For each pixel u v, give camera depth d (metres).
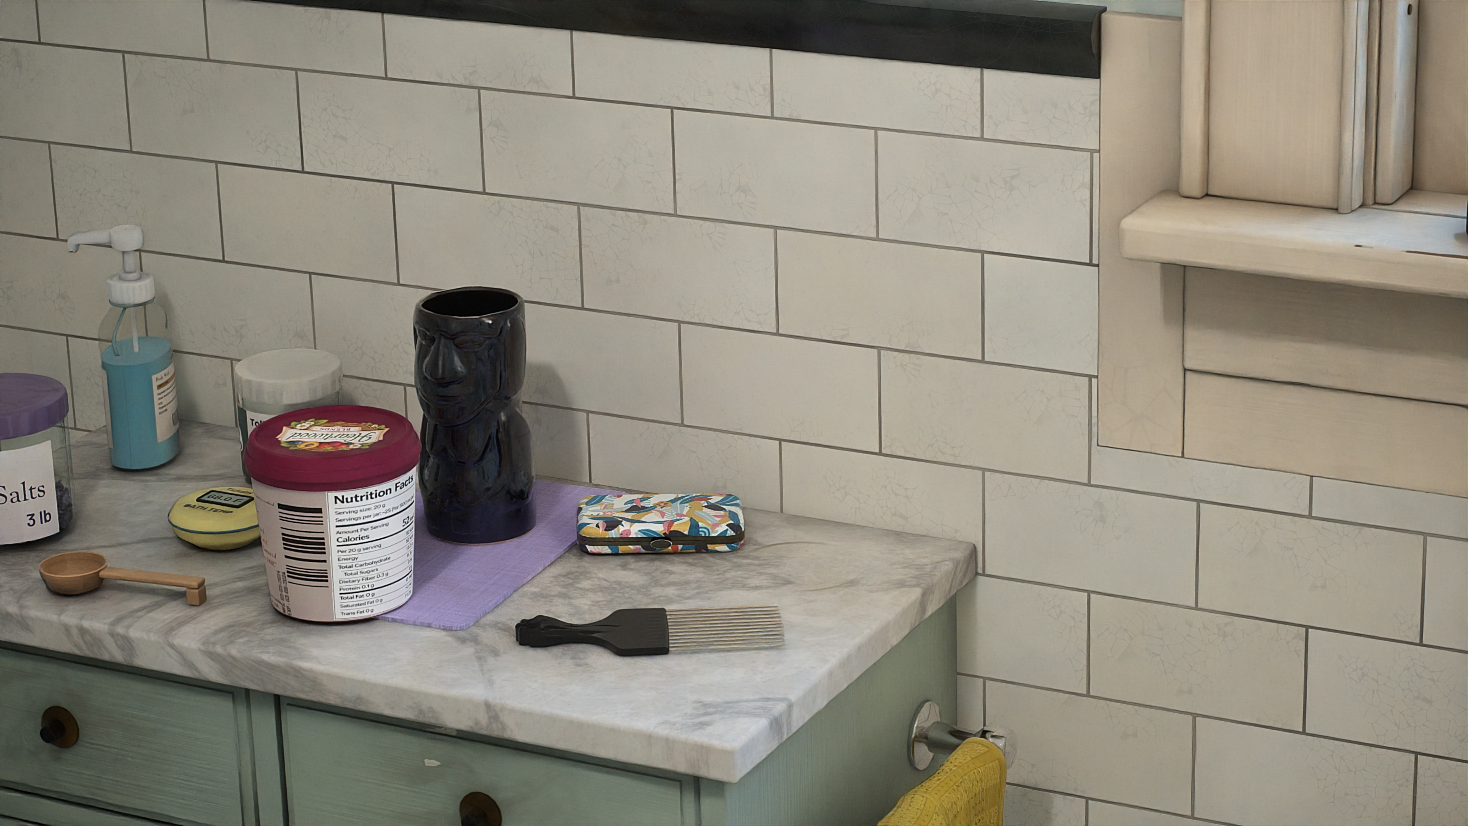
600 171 2.441
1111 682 2.380
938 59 2.293
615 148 2.430
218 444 2.618
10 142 2.673
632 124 2.417
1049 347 2.324
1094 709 2.393
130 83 2.604
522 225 2.484
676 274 2.438
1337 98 2.171
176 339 2.658
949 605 2.403
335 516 2.249
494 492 2.385
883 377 2.388
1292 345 2.238
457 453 2.379
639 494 2.432
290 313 2.602
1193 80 2.200
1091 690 2.389
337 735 2.247
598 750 2.139
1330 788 2.329
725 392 2.450
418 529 2.434
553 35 2.424
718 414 2.458
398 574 2.290
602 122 2.428
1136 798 2.399
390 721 2.226
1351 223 2.168
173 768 2.320
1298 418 2.257
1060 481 2.351
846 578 2.337
